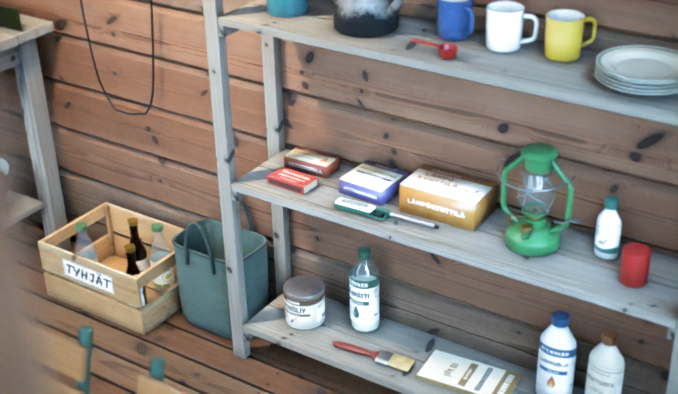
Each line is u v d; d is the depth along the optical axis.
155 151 3.232
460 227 2.538
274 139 2.899
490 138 2.548
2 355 0.294
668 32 2.194
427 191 2.546
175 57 3.013
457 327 2.864
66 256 3.186
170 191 3.274
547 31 2.236
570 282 2.329
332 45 2.381
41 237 3.647
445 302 2.855
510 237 2.439
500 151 2.548
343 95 2.737
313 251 3.042
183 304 3.159
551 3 2.310
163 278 3.274
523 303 2.705
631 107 2.047
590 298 2.290
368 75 2.666
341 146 2.815
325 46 2.393
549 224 2.449
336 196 2.686
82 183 3.500
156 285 3.292
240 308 2.949
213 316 3.100
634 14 2.218
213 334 3.143
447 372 2.757
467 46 2.338
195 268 3.050
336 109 2.774
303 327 2.948
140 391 1.654
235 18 2.522
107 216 3.440
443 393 2.706
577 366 2.696
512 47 2.293
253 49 2.839
